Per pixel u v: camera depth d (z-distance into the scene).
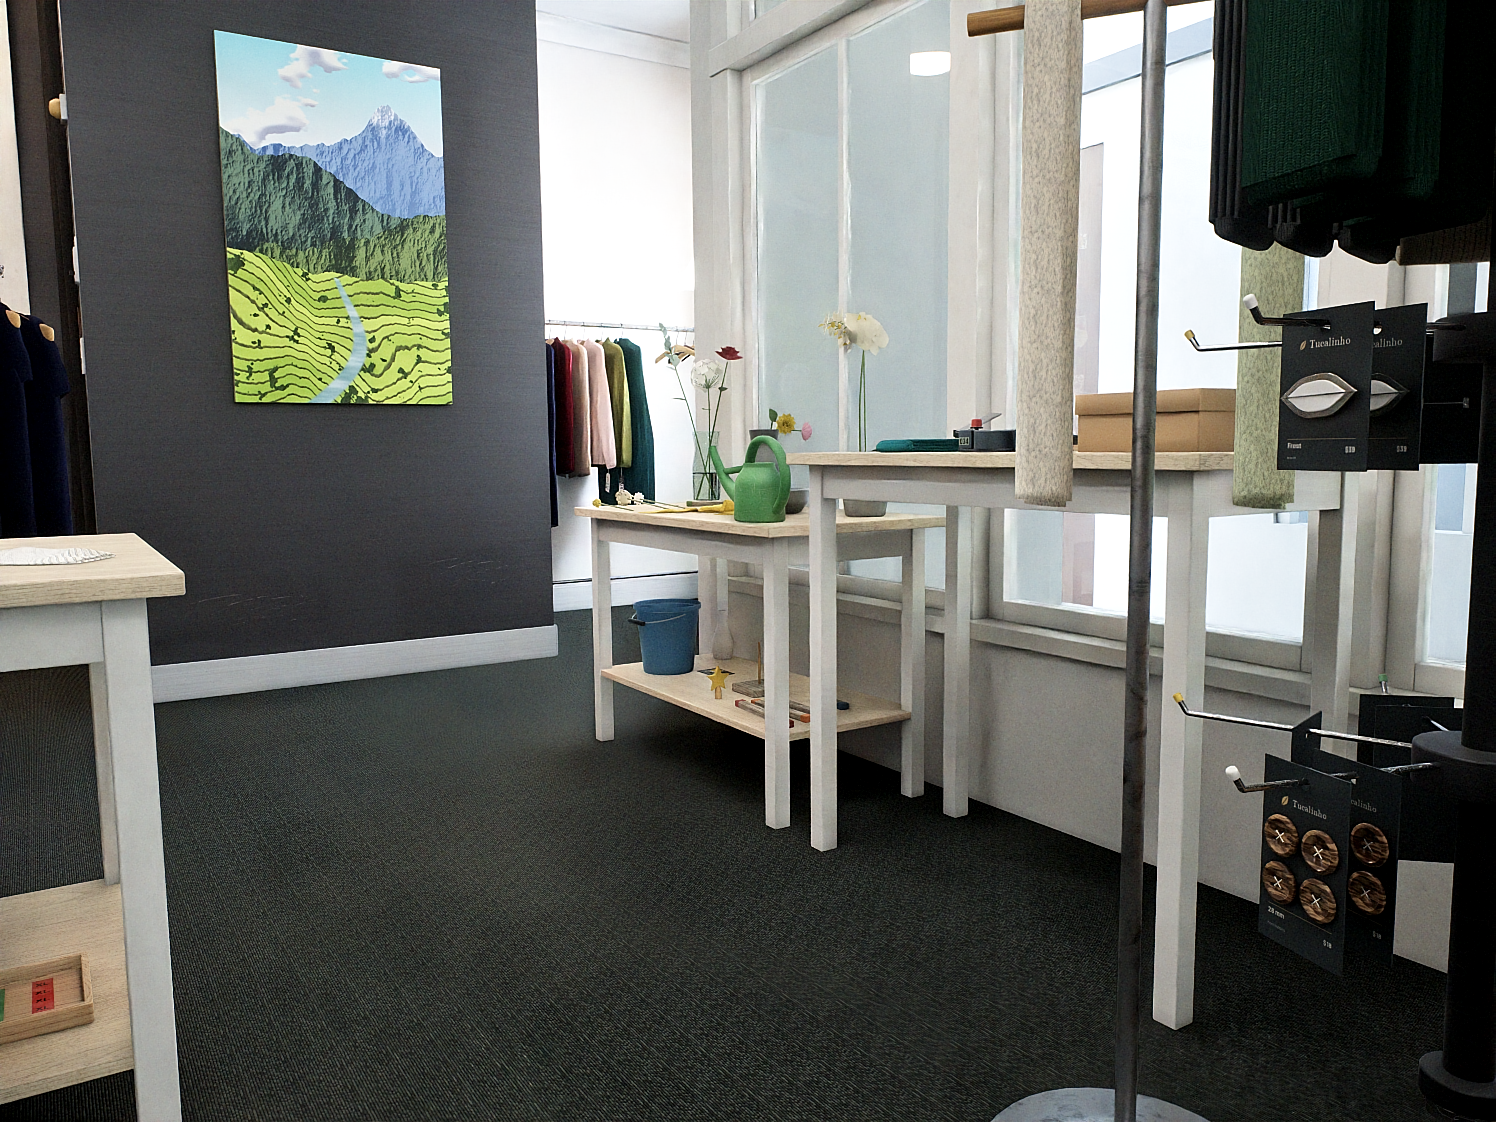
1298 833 0.723
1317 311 0.690
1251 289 1.150
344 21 4.055
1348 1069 1.555
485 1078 1.555
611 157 5.944
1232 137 0.798
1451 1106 0.769
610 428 5.386
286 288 3.996
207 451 3.932
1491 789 0.724
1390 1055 1.589
